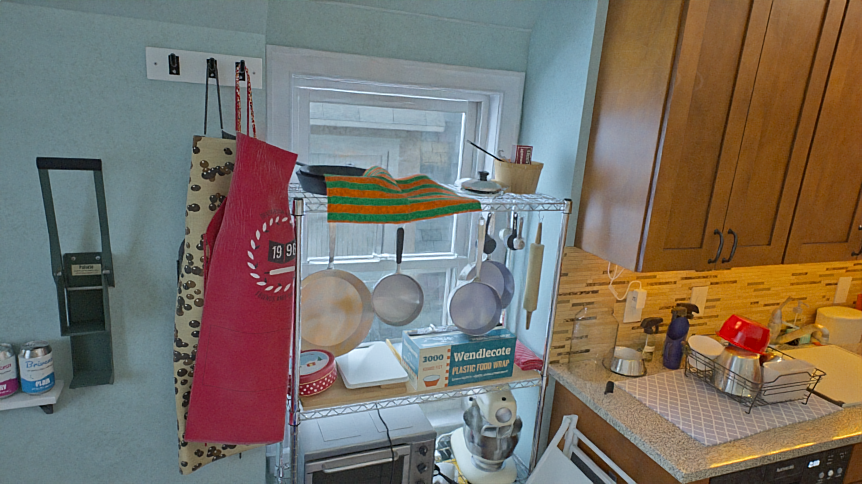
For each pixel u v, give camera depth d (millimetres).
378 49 1905
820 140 1817
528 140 2134
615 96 1744
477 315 1927
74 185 1378
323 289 1884
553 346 2034
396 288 1803
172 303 1535
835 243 1983
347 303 1919
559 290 1979
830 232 1970
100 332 1407
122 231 1443
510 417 1926
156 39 1365
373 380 1750
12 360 1371
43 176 1279
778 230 1854
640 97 1647
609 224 1785
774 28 1621
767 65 1648
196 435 1534
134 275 1481
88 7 1291
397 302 1803
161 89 1395
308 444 1756
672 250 1697
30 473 1512
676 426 1707
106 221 1370
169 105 1410
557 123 1959
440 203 1648
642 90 1639
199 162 1387
